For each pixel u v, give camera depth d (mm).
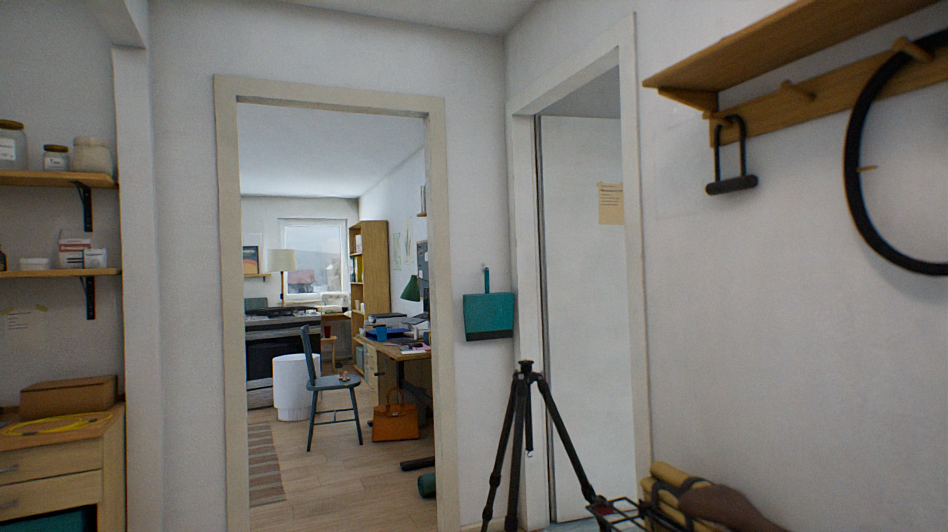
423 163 4939
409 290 3523
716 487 1169
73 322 1957
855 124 1093
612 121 2738
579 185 2677
